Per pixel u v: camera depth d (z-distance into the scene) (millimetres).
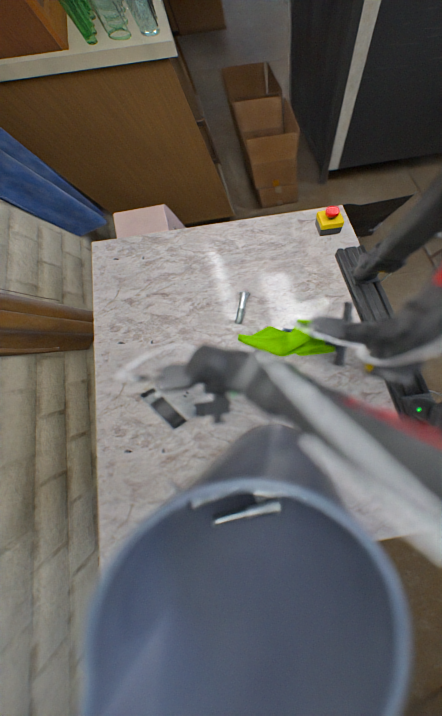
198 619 233
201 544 296
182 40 2154
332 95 1064
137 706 174
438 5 796
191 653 209
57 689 505
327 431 142
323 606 238
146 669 191
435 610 925
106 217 1237
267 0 2326
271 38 2128
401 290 1344
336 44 913
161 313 535
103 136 820
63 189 843
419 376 440
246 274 560
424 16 818
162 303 542
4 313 548
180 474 436
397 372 232
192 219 1374
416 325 181
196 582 260
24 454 581
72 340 784
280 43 2101
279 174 1275
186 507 299
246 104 1126
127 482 434
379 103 1099
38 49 594
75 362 792
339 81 972
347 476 111
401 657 164
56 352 739
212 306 537
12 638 469
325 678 191
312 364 491
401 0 767
